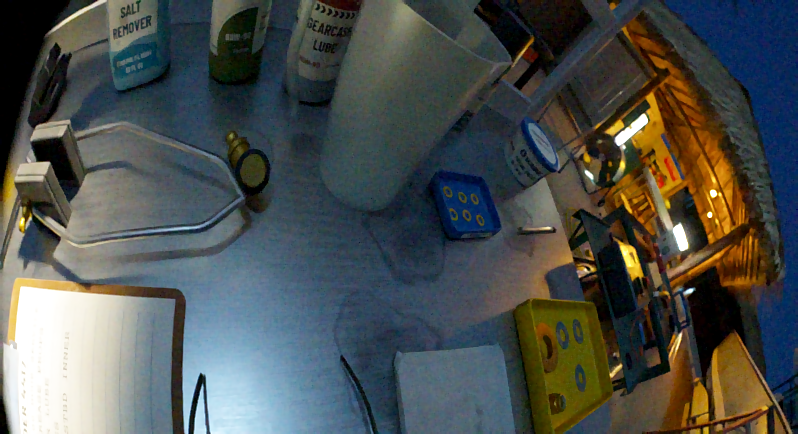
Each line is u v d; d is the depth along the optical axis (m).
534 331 0.369
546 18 4.513
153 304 0.148
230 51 0.209
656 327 0.772
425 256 0.342
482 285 0.385
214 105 0.227
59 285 0.068
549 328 0.425
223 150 0.226
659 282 0.941
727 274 5.492
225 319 0.193
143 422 0.118
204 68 0.225
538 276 0.481
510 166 0.545
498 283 0.407
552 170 0.508
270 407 0.196
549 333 0.421
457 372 0.296
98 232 0.115
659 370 0.750
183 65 0.204
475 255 0.396
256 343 0.205
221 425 0.166
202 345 0.174
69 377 0.066
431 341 0.309
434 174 0.376
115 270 0.127
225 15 0.171
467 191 0.428
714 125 2.201
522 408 0.359
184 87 0.203
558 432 0.345
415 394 0.261
